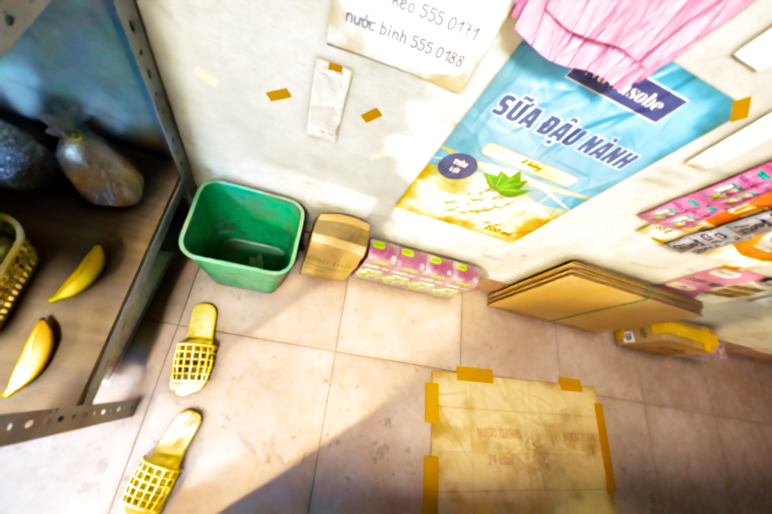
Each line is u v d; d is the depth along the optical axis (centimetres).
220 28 45.6
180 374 84.0
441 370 110.8
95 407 59.8
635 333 135.2
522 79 47.0
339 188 77.4
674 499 125.6
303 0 41.1
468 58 45.0
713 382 155.9
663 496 124.3
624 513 116.2
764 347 154.1
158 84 54.1
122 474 75.4
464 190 71.9
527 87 48.0
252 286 92.1
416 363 108.6
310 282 105.6
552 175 64.4
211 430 83.8
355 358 102.4
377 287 113.0
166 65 52.2
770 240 75.1
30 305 56.6
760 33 38.5
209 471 81.0
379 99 53.2
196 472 80.0
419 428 101.8
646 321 117.4
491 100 50.7
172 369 85.4
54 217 62.2
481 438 107.1
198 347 87.4
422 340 112.1
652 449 130.0
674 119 50.0
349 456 92.6
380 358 105.1
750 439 151.3
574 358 132.1
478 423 108.5
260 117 59.9
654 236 78.9
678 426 138.9
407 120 56.5
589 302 108.1
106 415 65.0
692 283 100.7
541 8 35.0
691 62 42.3
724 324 131.7
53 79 57.5
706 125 50.3
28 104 64.0
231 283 91.9
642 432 131.2
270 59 49.0
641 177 62.2
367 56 46.4
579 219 77.2
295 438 89.6
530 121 53.4
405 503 93.4
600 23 35.2
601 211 73.4
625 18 34.5
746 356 170.7
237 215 90.0
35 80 58.2
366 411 98.2
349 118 57.6
